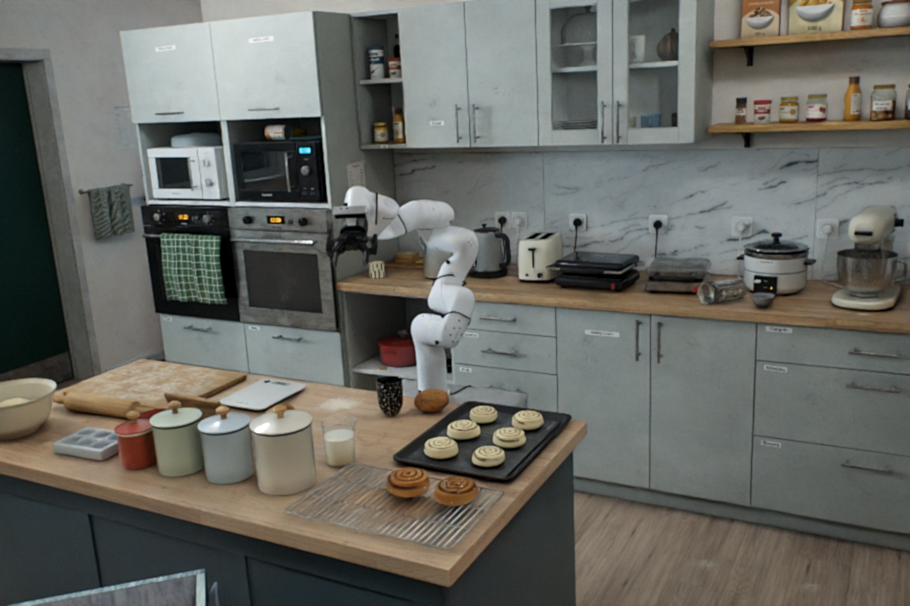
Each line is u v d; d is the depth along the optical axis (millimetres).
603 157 3931
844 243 3541
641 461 3579
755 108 3440
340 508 1864
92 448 2186
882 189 3428
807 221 3587
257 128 4387
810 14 3276
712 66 3612
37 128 5359
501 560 1900
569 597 2333
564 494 2238
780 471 3313
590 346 3562
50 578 2298
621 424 3581
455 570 1630
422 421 2325
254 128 4367
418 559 1646
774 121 3553
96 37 5527
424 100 3930
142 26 5844
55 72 5284
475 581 1786
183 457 2053
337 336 4156
